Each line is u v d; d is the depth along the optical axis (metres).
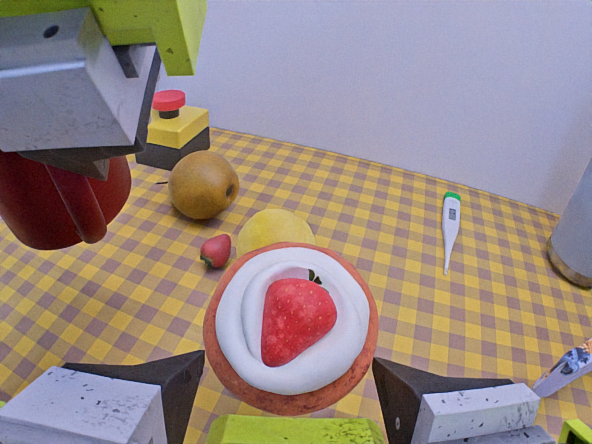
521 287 0.305
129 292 0.274
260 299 0.132
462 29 0.330
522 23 0.301
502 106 0.362
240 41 0.417
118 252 0.306
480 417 0.087
